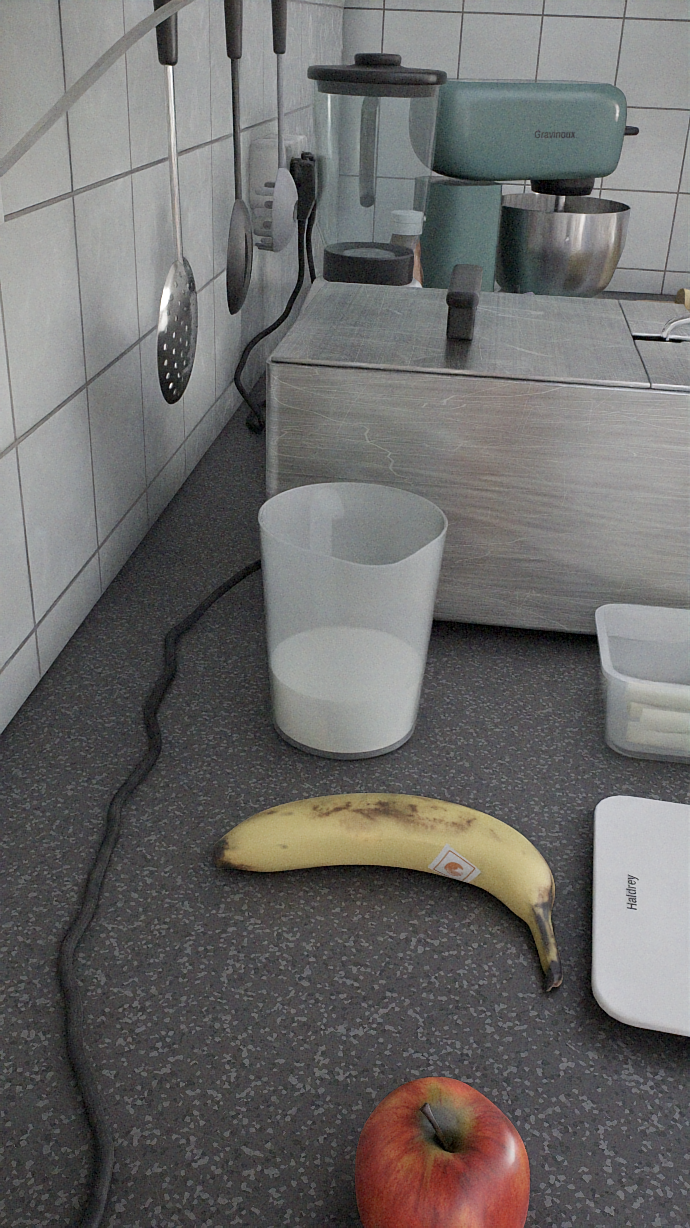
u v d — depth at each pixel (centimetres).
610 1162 45.6
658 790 68.3
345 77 112.8
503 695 77.4
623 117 152.5
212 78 107.0
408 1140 39.6
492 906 58.7
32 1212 42.9
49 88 69.1
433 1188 38.2
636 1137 46.7
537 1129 46.9
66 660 79.6
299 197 129.3
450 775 68.9
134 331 90.4
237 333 128.4
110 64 58.4
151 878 59.8
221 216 115.6
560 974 53.6
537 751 71.5
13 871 59.9
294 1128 46.5
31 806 64.8
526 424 76.0
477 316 89.5
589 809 66.4
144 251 91.1
